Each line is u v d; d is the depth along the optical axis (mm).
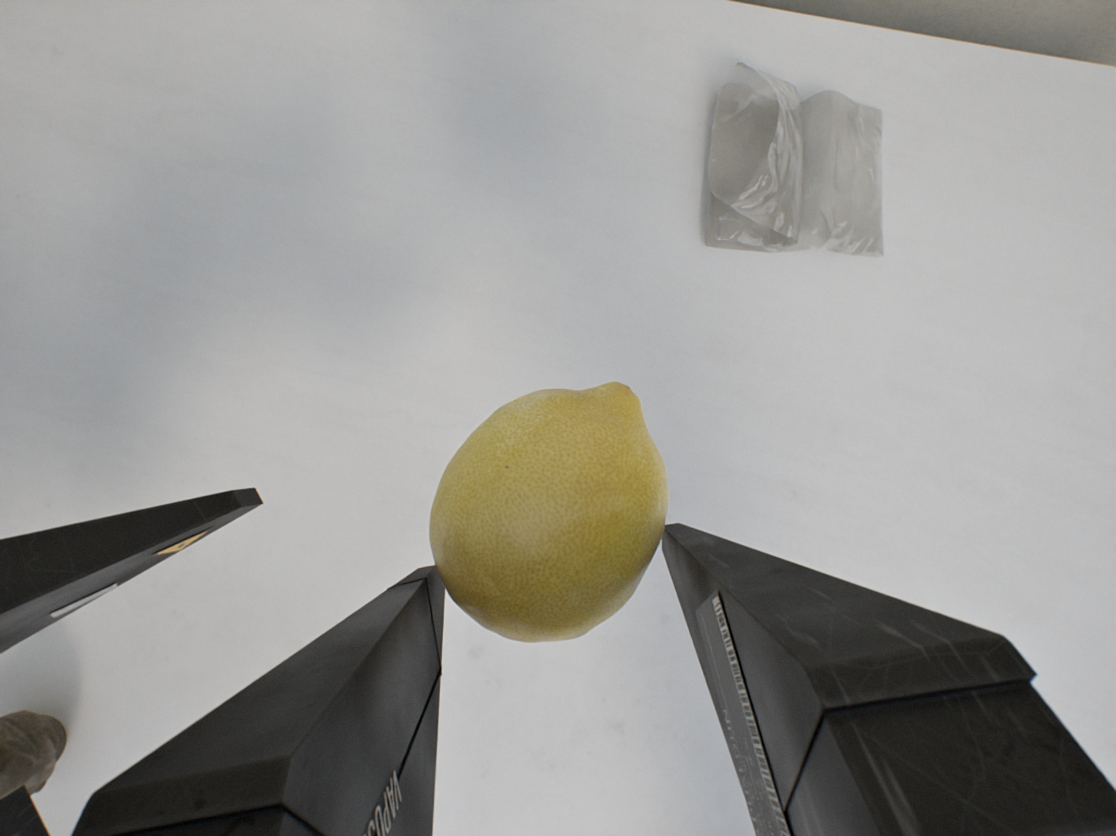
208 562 358
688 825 350
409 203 381
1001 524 370
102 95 383
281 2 392
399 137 385
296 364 370
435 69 390
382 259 377
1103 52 659
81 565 119
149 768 74
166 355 369
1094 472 374
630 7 397
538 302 377
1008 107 396
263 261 375
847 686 68
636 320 377
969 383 378
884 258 384
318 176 381
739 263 382
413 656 126
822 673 70
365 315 374
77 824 69
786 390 375
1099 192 391
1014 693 67
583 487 126
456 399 370
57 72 384
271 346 371
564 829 348
